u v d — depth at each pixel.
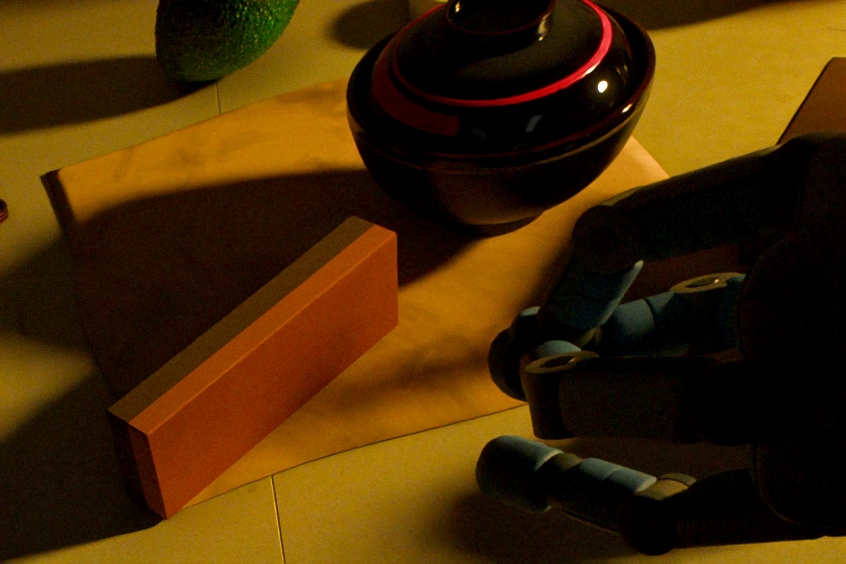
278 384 0.538
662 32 0.689
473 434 0.531
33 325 0.637
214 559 0.514
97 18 0.829
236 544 0.517
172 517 0.534
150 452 0.501
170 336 0.609
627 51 0.558
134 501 0.544
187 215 0.670
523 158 0.538
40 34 0.830
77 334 0.626
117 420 0.504
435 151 0.554
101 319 0.628
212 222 0.662
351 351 0.565
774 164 0.346
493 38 0.545
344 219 0.642
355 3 0.775
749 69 0.653
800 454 0.328
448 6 0.565
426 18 0.587
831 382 0.321
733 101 0.639
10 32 0.839
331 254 0.544
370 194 0.651
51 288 0.654
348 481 0.528
